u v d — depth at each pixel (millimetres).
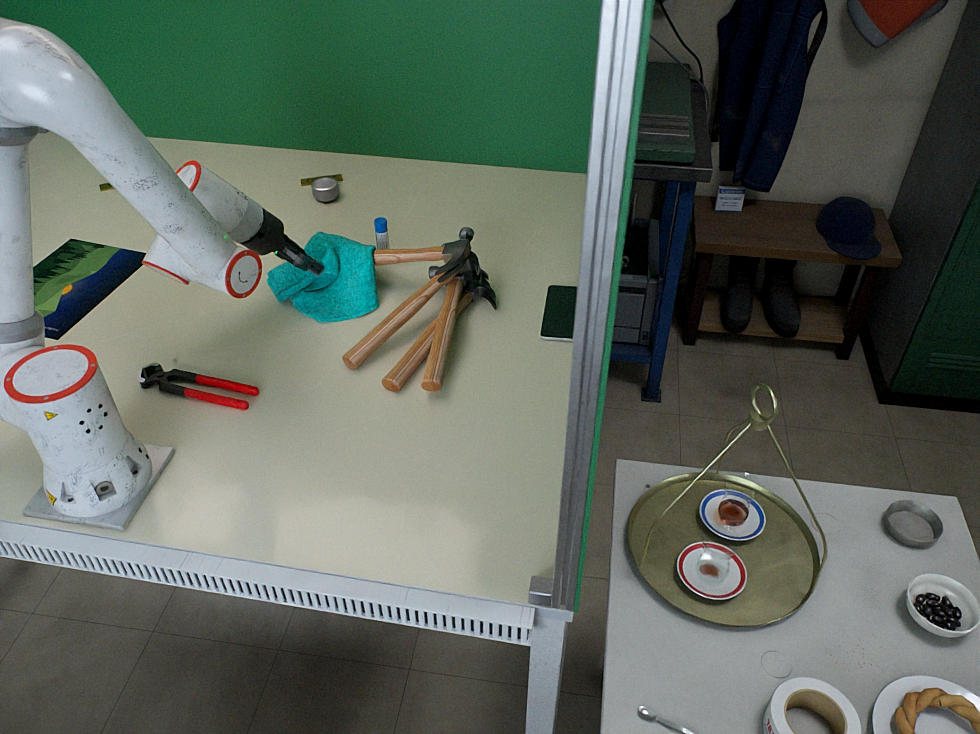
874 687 1186
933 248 2360
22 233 1100
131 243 1746
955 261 2269
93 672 1985
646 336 2580
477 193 1897
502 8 1753
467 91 1888
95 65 2026
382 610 1098
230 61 1951
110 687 1956
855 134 2594
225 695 1939
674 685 1190
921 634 1249
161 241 1321
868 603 1291
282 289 1584
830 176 2696
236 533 1168
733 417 2630
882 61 2440
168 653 2022
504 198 1879
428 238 1753
